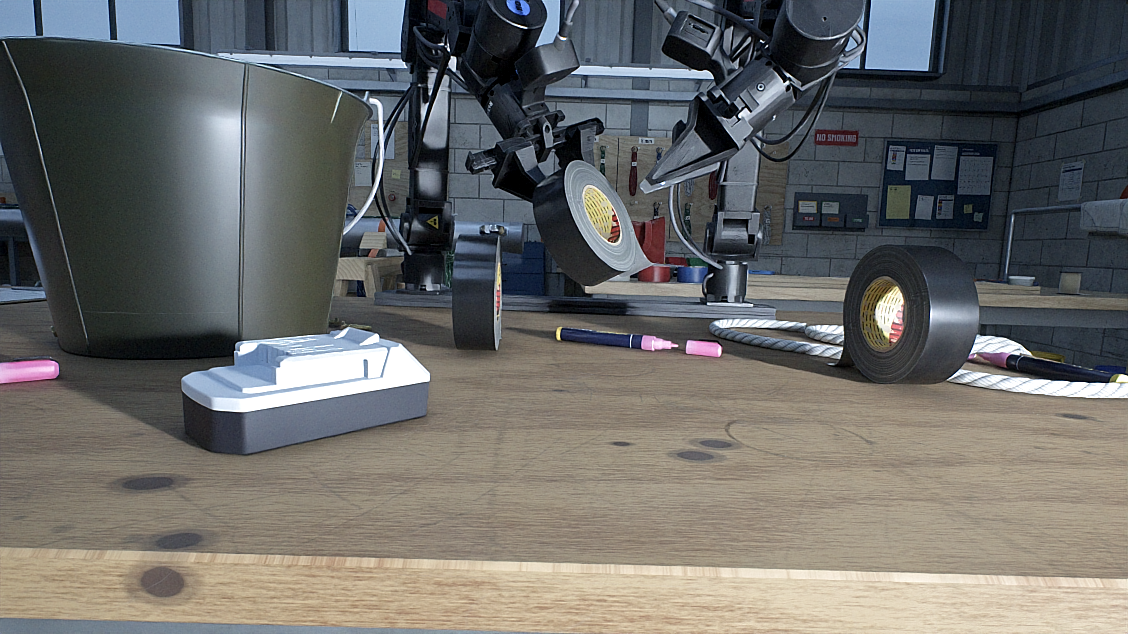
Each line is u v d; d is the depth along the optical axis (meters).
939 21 5.338
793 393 0.446
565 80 5.264
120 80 0.428
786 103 0.549
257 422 0.282
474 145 5.329
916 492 0.265
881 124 5.321
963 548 0.215
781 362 0.570
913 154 5.339
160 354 0.489
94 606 0.196
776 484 0.269
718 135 0.530
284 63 4.769
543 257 4.961
